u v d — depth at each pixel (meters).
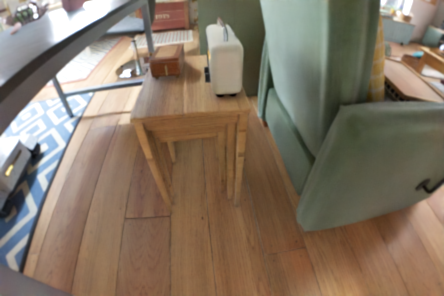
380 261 0.733
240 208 0.938
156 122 0.576
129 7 0.740
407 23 3.166
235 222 0.889
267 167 1.110
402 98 0.647
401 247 0.765
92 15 0.513
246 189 1.011
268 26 0.772
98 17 0.473
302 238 0.833
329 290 0.673
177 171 1.083
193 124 0.600
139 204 0.936
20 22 0.678
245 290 0.689
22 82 0.237
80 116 1.424
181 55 0.703
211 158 1.150
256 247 0.810
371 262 0.734
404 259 0.724
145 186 1.010
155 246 0.799
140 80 1.343
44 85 0.299
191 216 0.905
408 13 3.454
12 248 0.696
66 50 0.359
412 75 0.826
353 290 0.663
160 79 0.696
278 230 0.862
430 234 0.789
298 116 0.754
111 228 0.840
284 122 0.897
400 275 0.680
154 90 0.642
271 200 0.968
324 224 0.722
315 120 0.612
